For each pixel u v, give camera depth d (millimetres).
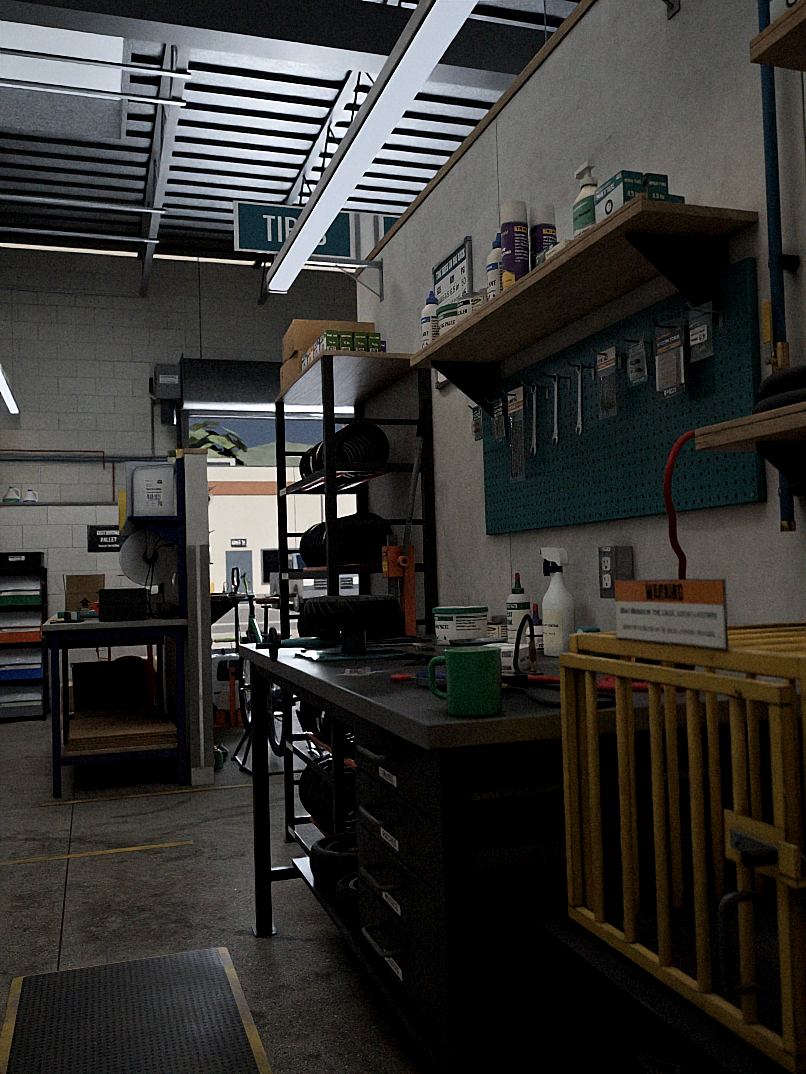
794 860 851
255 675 2963
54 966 2734
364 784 1744
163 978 2602
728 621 1783
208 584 5141
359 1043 2232
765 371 1674
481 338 2464
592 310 2228
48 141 8098
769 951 1174
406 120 7875
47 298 10650
